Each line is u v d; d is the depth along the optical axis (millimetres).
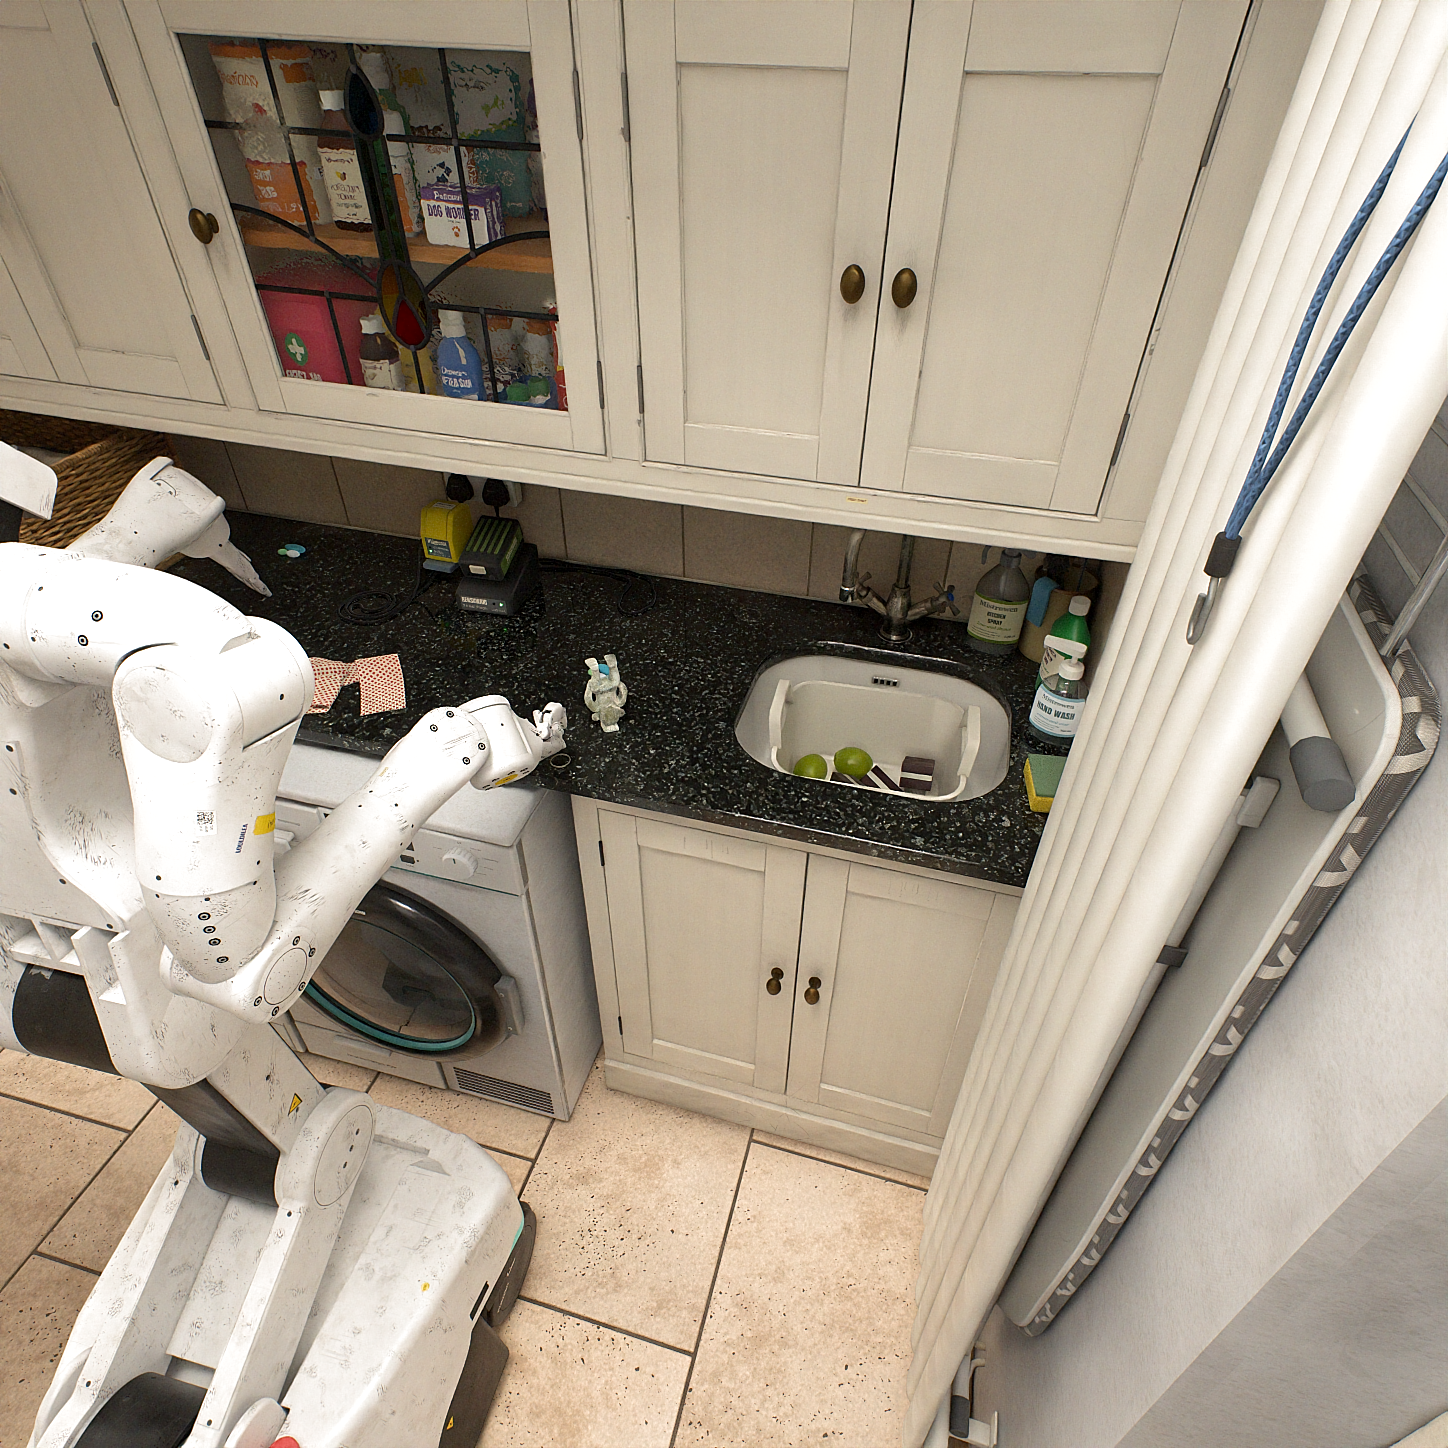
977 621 1573
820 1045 1626
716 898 1469
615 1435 1465
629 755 1372
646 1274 1642
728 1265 1655
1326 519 385
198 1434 1089
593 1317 1590
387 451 1406
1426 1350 560
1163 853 518
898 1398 1507
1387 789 493
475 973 1500
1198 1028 666
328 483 1885
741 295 1138
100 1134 1837
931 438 1181
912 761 1565
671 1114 1872
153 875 686
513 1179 1769
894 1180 1778
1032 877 960
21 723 716
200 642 653
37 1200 1741
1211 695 480
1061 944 753
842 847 1257
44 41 1189
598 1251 1671
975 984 1410
